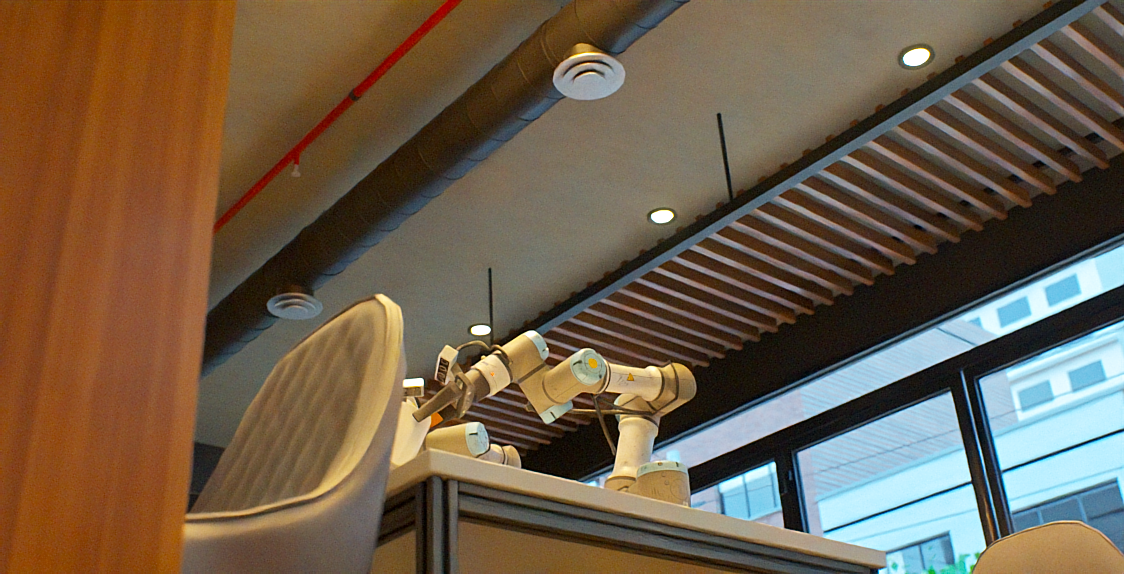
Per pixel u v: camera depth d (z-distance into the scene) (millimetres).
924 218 5009
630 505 1498
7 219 764
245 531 975
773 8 3951
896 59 4216
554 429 6861
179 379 798
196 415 6622
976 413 5000
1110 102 4325
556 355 5943
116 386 766
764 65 4209
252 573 965
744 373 6095
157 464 763
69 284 774
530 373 2180
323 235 4587
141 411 771
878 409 5395
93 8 874
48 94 820
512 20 3937
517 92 3828
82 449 735
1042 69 4306
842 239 5193
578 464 6911
